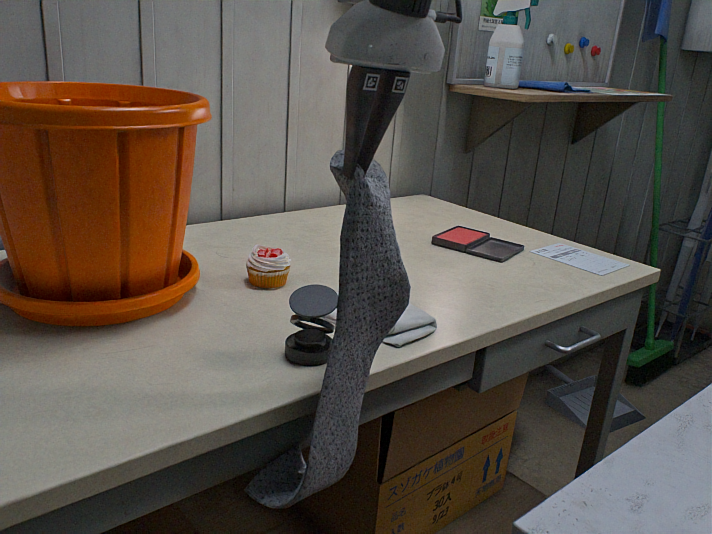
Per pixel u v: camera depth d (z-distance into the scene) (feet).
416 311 2.753
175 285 2.700
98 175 2.322
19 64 3.148
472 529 4.174
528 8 4.761
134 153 2.359
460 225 4.394
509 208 6.183
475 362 2.963
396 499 3.679
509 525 4.234
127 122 2.250
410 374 2.527
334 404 2.176
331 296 2.426
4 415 1.953
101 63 3.390
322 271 3.342
